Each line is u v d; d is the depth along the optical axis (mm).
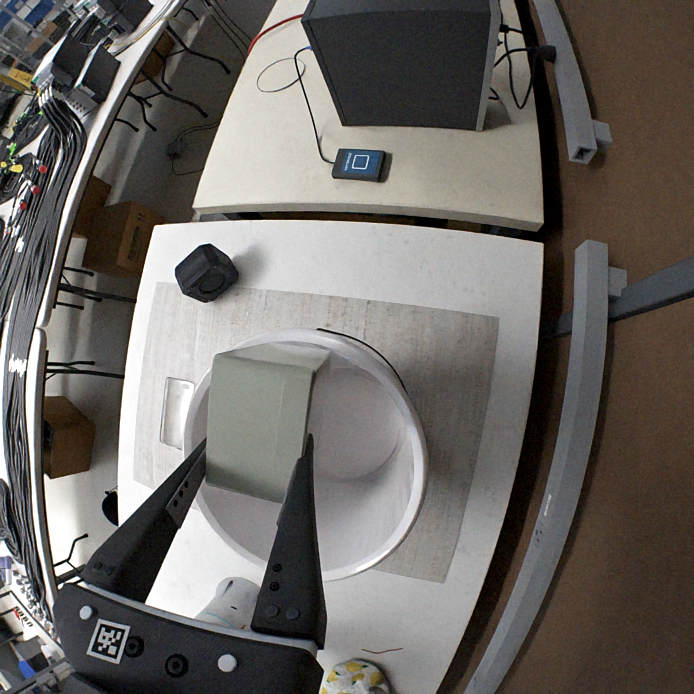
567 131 388
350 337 347
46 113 904
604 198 390
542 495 504
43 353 1055
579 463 334
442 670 482
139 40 1115
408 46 377
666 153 223
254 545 338
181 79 1967
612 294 341
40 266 1038
